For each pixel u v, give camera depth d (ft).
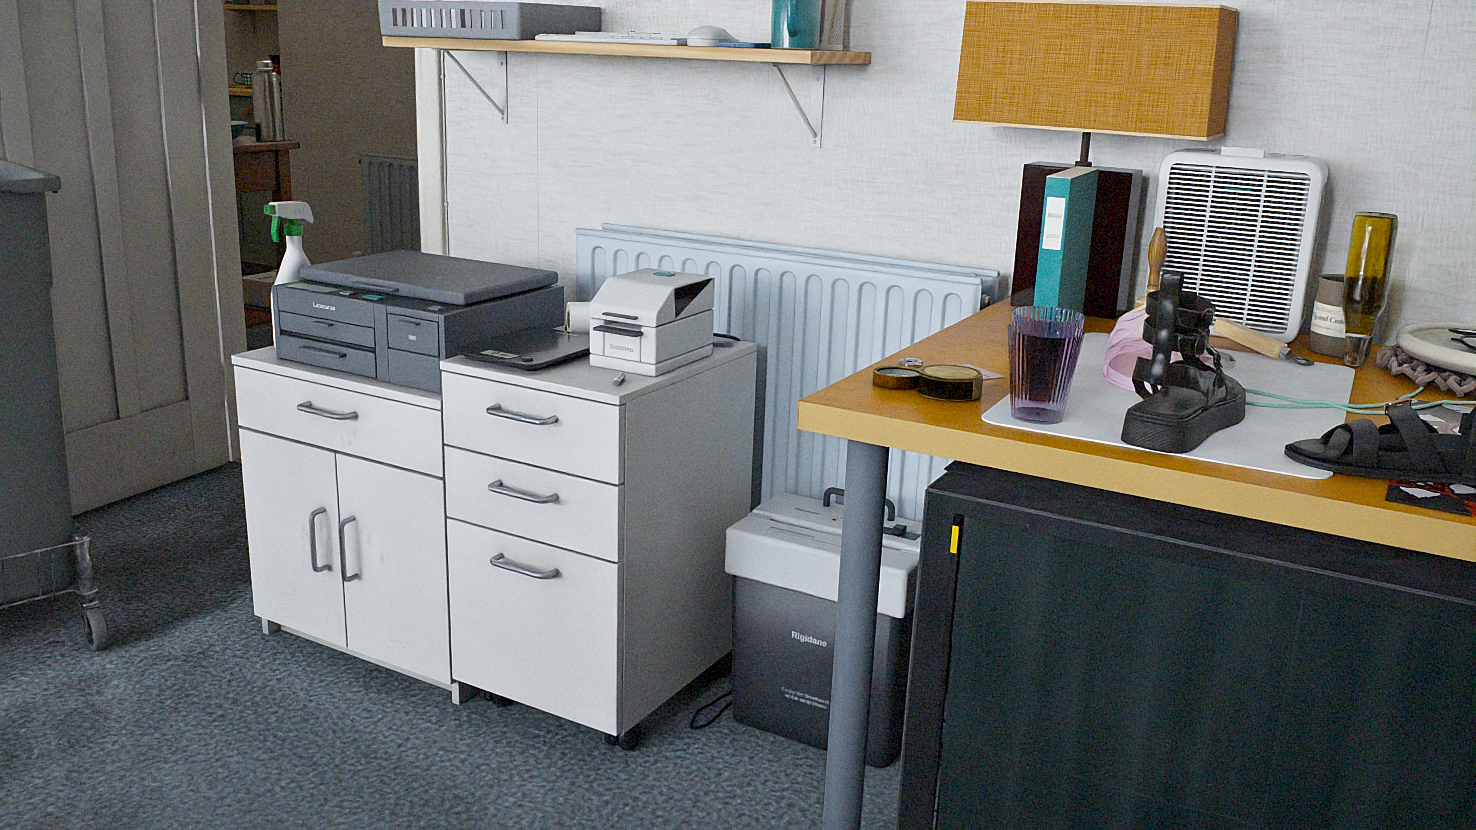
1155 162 6.561
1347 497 3.946
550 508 6.428
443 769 6.615
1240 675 4.451
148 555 9.114
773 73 7.523
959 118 6.456
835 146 7.437
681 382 6.521
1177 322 4.207
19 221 6.931
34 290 7.084
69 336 9.443
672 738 6.993
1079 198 5.816
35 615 8.126
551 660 6.678
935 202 7.212
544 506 6.445
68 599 8.371
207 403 10.665
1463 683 4.087
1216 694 4.500
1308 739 4.377
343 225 15.741
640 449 6.284
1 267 6.921
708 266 7.446
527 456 6.422
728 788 6.542
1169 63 5.899
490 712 7.190
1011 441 4.408
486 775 6.577
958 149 7.071
